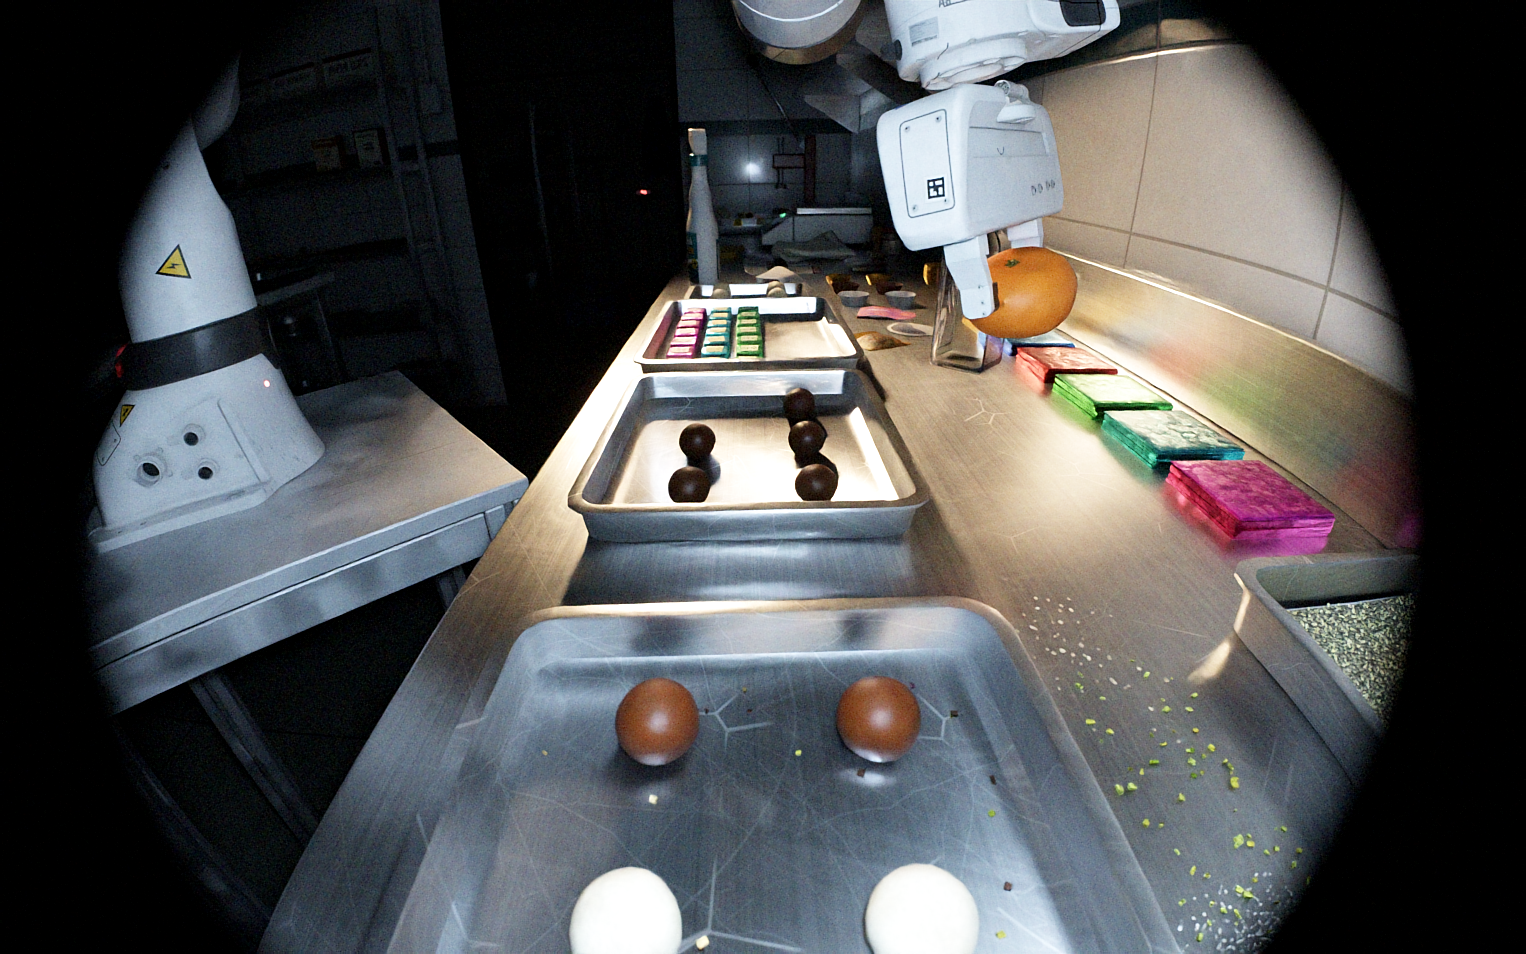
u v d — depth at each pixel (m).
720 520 0.346
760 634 0.261
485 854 0.188
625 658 0.265
